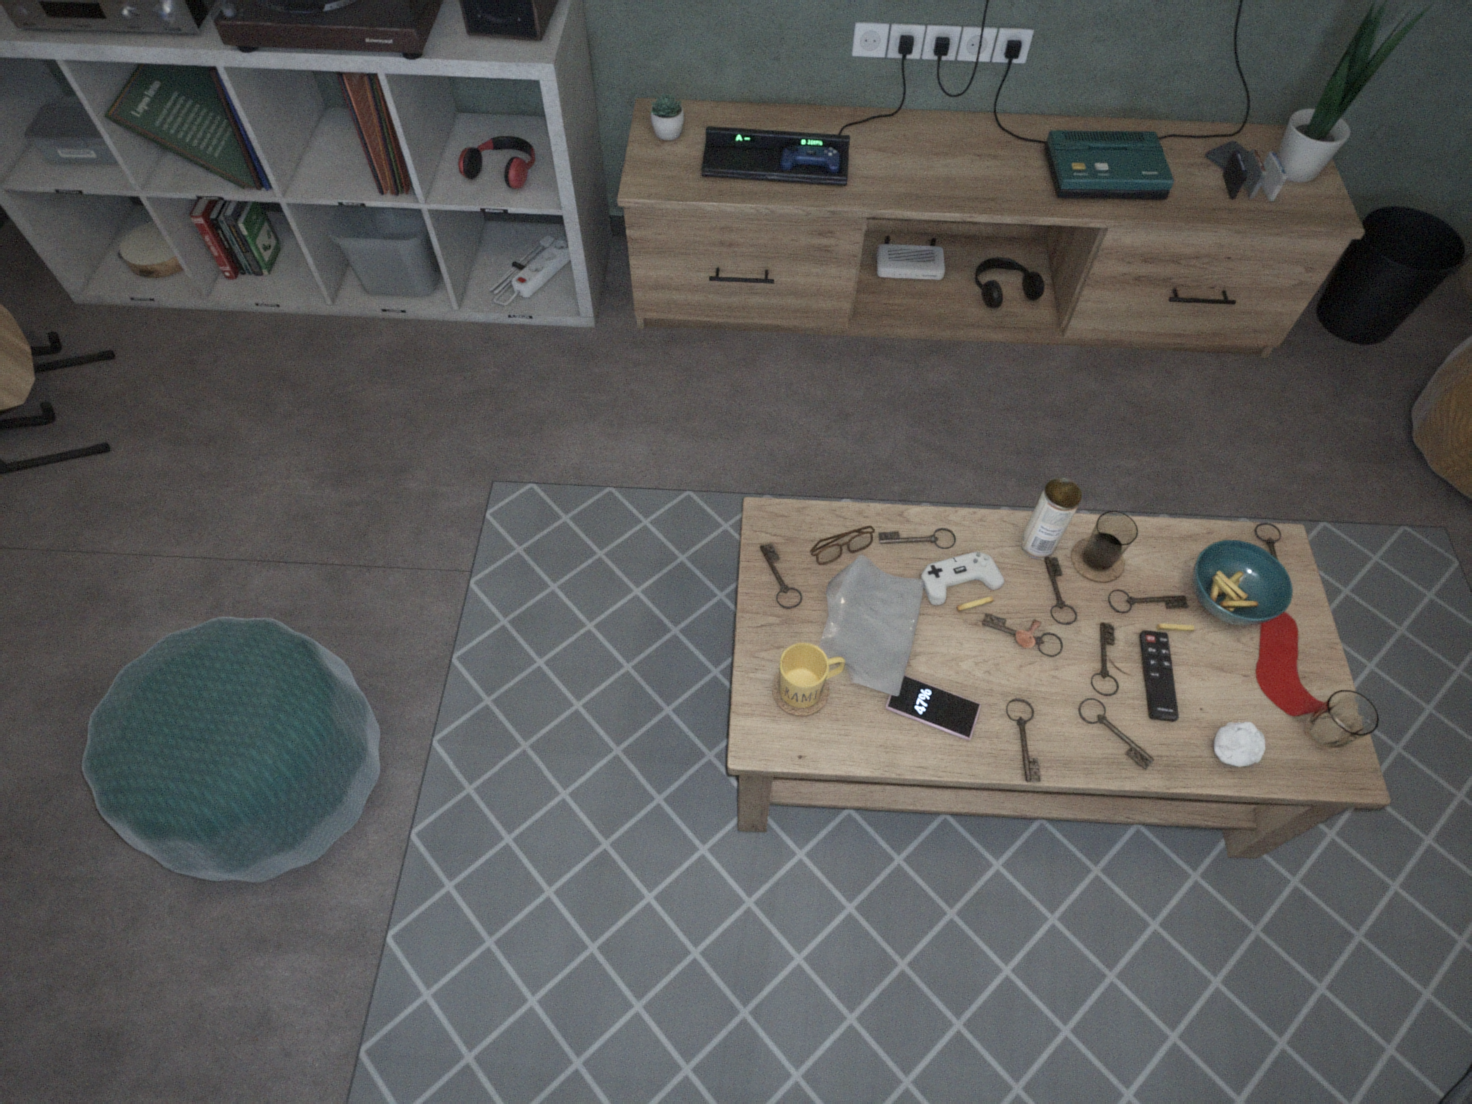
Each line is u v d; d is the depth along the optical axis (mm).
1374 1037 1778
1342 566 2328
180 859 1699
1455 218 2738
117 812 1644
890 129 2484
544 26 2119
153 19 2054
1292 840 1971
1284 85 2434
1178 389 2634
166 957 1829
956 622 1749
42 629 2196
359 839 1952
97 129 2418
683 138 2452
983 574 1778
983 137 2471
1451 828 1989
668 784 2016
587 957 1833
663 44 2425
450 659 2164
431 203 2403
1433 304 2826
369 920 1869
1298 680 1692
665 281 2548
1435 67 2376
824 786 1874
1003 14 2320
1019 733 1636
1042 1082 1732
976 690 1678
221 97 2207
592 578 2281
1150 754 1619
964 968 1832
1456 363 2370
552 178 2461
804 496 2418
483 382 2614
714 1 2328
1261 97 2464
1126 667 1705
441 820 1969
